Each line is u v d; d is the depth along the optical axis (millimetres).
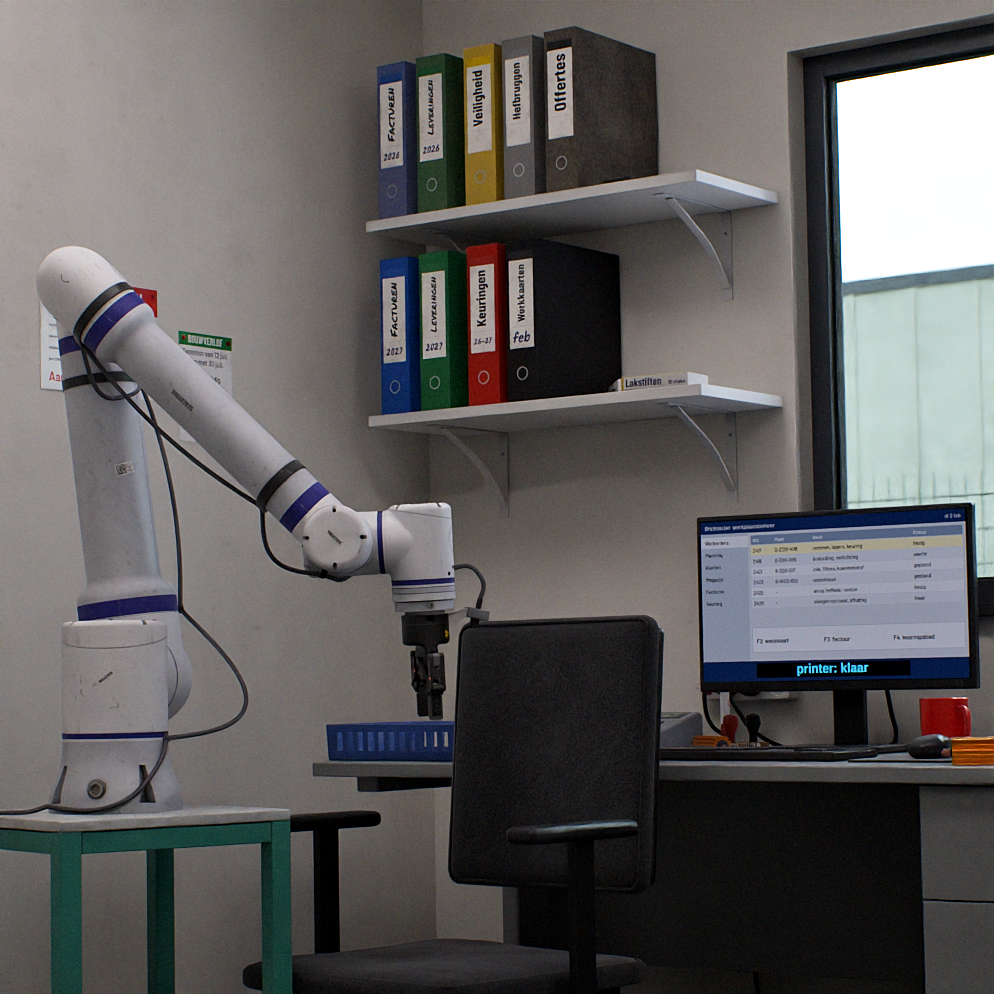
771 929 4579
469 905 5265
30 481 4448
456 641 5314
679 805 4709
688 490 4982
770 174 4898
